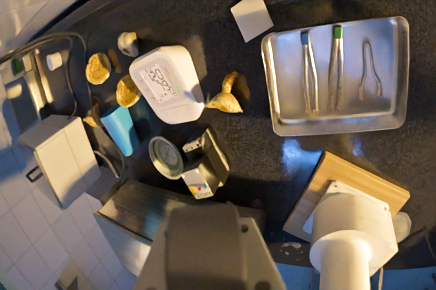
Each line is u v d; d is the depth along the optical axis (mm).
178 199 448
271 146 372
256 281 71
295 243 434
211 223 80
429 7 204
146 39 399
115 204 455
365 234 257
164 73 348
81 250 1446
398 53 239
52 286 1118
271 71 320
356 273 226
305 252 433
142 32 397
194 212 87
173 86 361
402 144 277
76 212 1467
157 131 473
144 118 477
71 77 564
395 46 241
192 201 437
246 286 66
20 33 379
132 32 397
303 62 292
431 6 203
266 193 413
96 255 1579
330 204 326
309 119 325
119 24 415
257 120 366
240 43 332
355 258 245
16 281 866
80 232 1471
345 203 308
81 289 1355
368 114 285
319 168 336
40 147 454
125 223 402
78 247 1424
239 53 338
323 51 286
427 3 204
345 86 289
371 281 1062
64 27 384
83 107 585
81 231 1482
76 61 525
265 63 295
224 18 328
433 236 293
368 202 305
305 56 288
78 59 518
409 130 266
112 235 419
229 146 407
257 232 108
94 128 595
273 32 285
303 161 358
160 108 406
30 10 266
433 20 207
